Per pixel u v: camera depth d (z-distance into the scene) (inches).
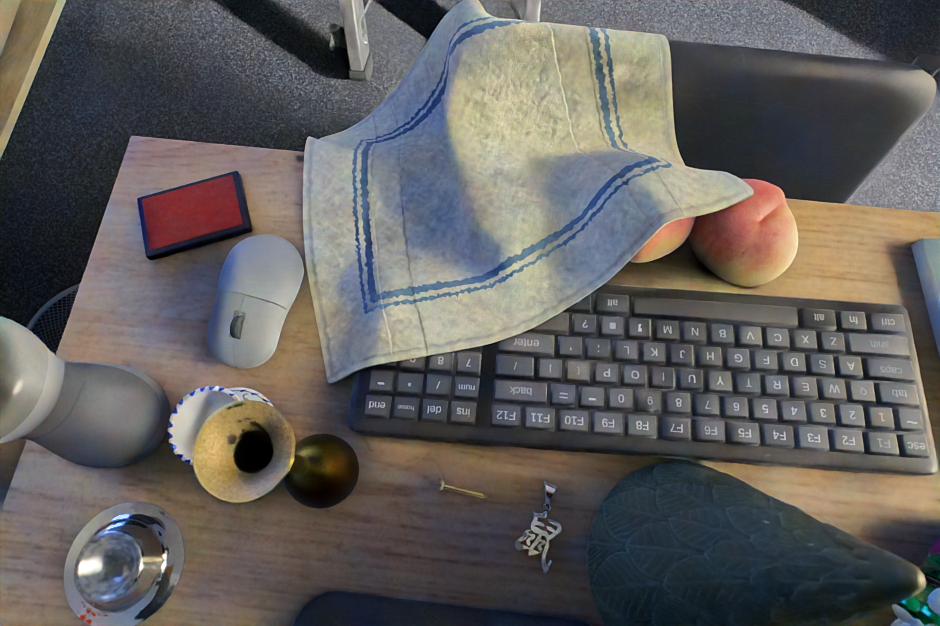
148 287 20.34
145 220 20.63
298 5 60.90
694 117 21.01
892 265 20.62
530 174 19.95
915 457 17.82
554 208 19.48
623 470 18.49
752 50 19.09
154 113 56.85
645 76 19.55
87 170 54.92
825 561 10.03
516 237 19.17
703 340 18.92
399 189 21.37
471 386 18.35
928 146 55.78
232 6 60.85
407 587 17.45
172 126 56.40
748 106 20.26
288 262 19.36
